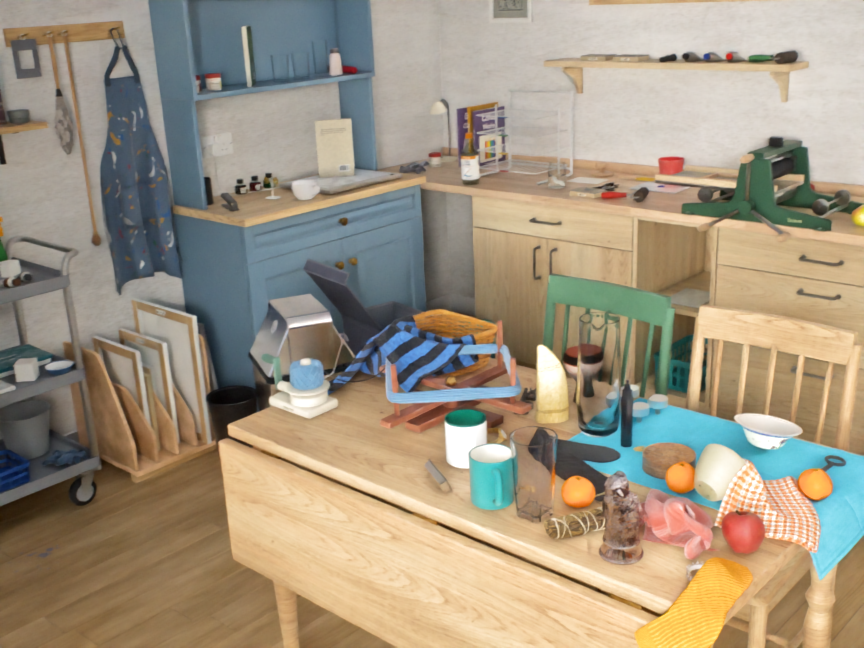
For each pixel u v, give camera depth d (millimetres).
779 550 1672
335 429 2210
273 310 3277
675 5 4103
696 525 1657
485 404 2303
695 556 1653
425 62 4933
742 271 3606
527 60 4661
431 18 4906
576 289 2734
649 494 1789
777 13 3836
